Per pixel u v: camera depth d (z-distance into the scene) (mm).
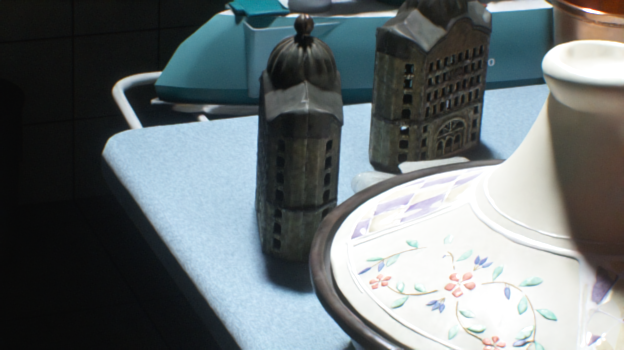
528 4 1219
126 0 2927
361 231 818
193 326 2657
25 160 2974
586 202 756
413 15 1037
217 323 901
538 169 769
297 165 919
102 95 2980
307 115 908
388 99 1043
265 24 1168
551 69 760
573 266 746
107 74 2968
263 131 952
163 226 982
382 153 1058
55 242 2889
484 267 756
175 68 1169
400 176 892
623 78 747
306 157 918
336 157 931
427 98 1105
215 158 1063
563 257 749
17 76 2907
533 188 767
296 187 924
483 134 1119
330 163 930
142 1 2939
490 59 1200
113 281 2776
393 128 1048
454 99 1113
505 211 772
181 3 2968
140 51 2974
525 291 741
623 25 1019
